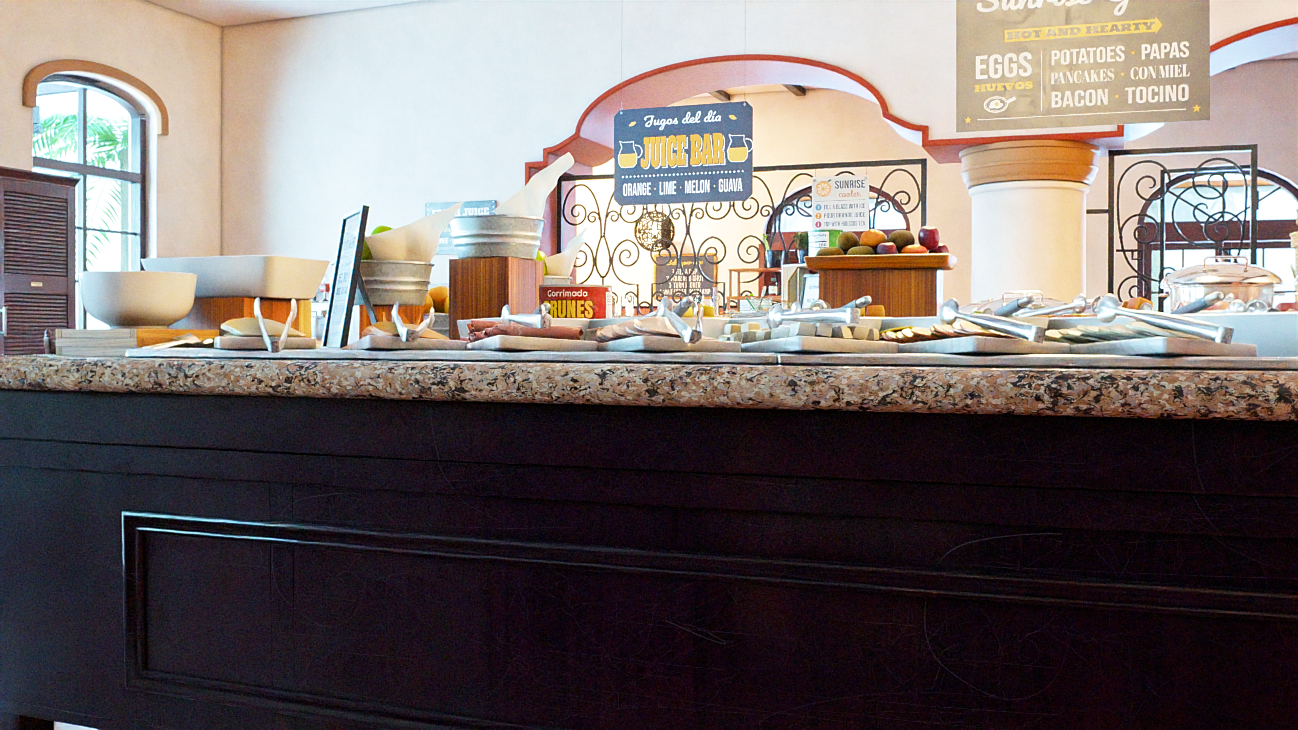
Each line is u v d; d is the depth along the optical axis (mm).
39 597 1881
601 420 1489
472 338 1770
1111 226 7951
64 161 8700
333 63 9670
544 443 1518
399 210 9470
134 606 1801
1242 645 1251
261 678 1722
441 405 1572
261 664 1721
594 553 1509
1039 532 1325
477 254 2615
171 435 1740
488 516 1578
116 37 8996
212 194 10021
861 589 1392
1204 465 1239
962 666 1359
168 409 1741
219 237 10110
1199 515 1253
